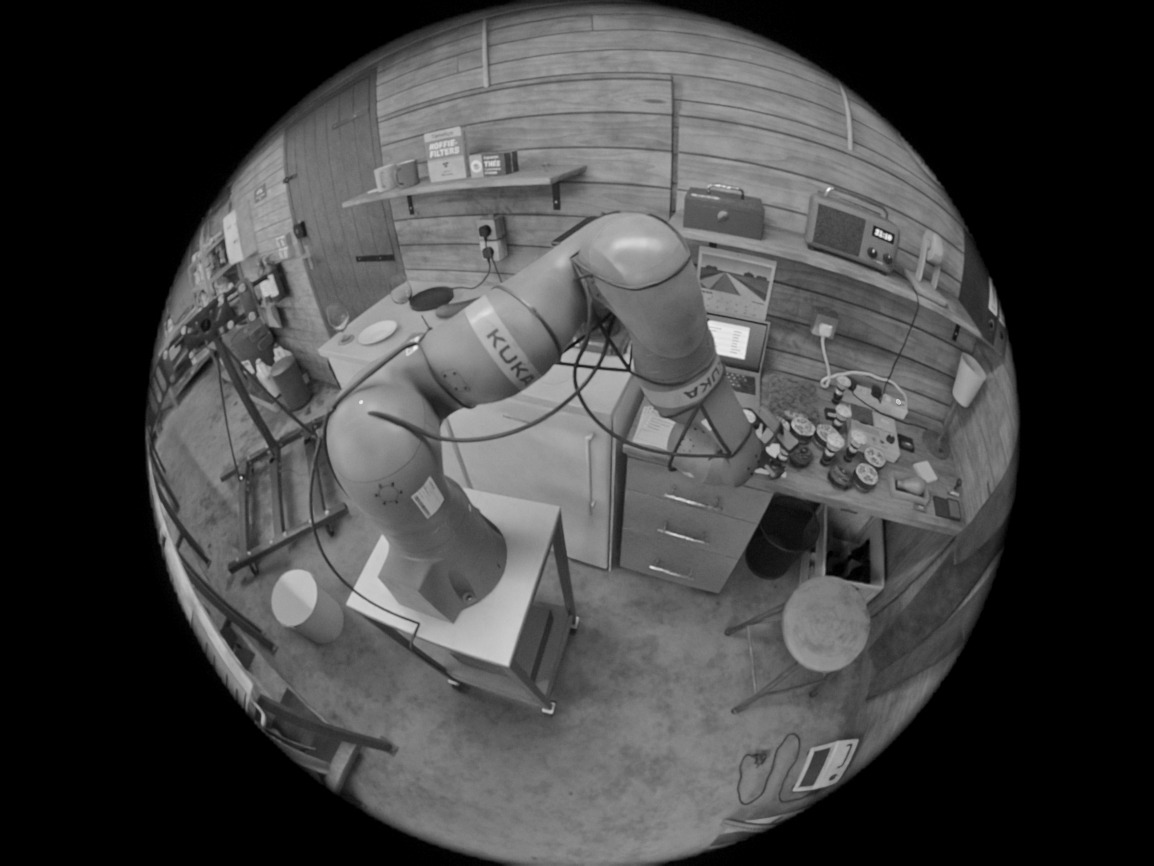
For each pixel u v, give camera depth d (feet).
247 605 4.625
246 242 5.981
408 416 1.603
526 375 1.657
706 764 3.374
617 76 2.706
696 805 2.949
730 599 4.933
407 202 4.483
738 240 2.840
